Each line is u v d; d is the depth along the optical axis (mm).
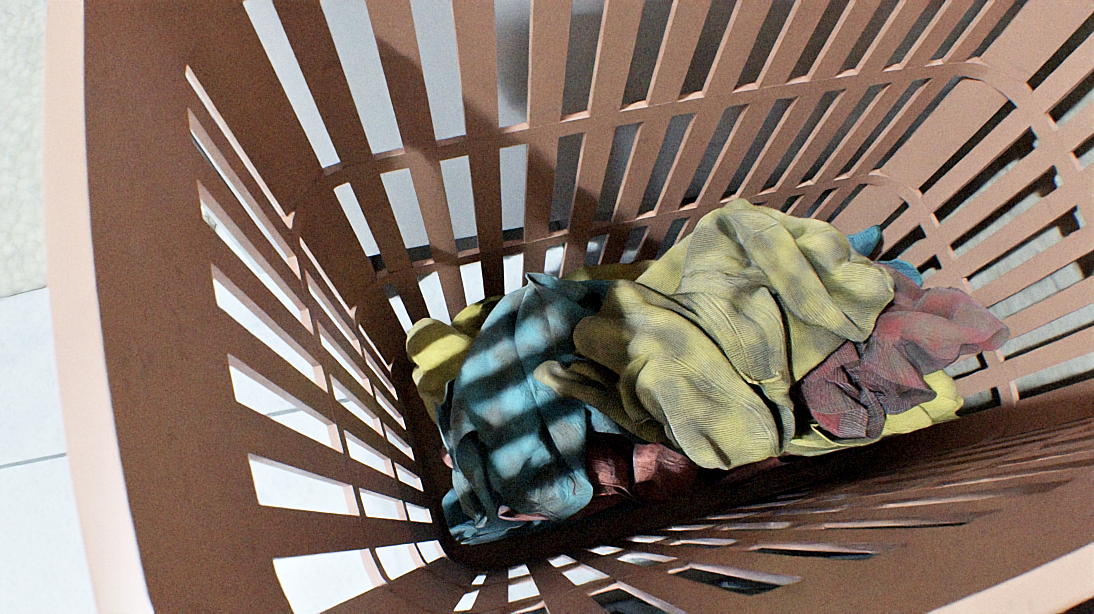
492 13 236
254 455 167
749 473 455
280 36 275
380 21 227
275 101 247
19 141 643
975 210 391
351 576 532
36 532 538
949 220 416
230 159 224
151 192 146
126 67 146
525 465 372
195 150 187
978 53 379
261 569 145
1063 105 350
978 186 443
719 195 423
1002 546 119
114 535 98
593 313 370
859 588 126
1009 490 190
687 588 189
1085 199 309
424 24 287
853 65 376
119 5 149
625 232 445
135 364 117
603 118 316
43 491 548
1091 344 330
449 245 404
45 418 566
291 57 289
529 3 287
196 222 172
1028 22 291
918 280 421
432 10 280
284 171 278
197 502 125
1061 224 379
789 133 367
